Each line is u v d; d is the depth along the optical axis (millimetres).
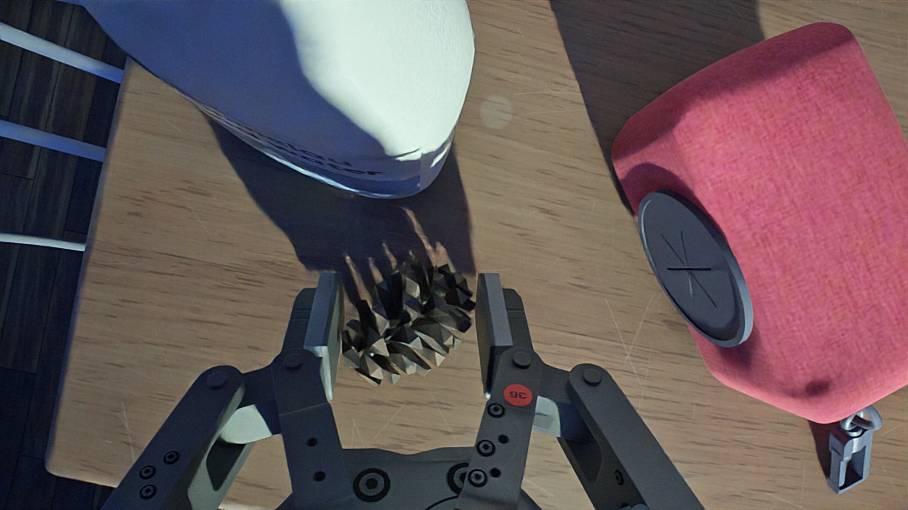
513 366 159
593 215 217
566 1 217
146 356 205
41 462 1031
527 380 155
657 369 217
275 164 209
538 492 213
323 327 169
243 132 149
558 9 217
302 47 85
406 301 176
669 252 190
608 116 218
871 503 222
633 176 192
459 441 212
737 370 182
